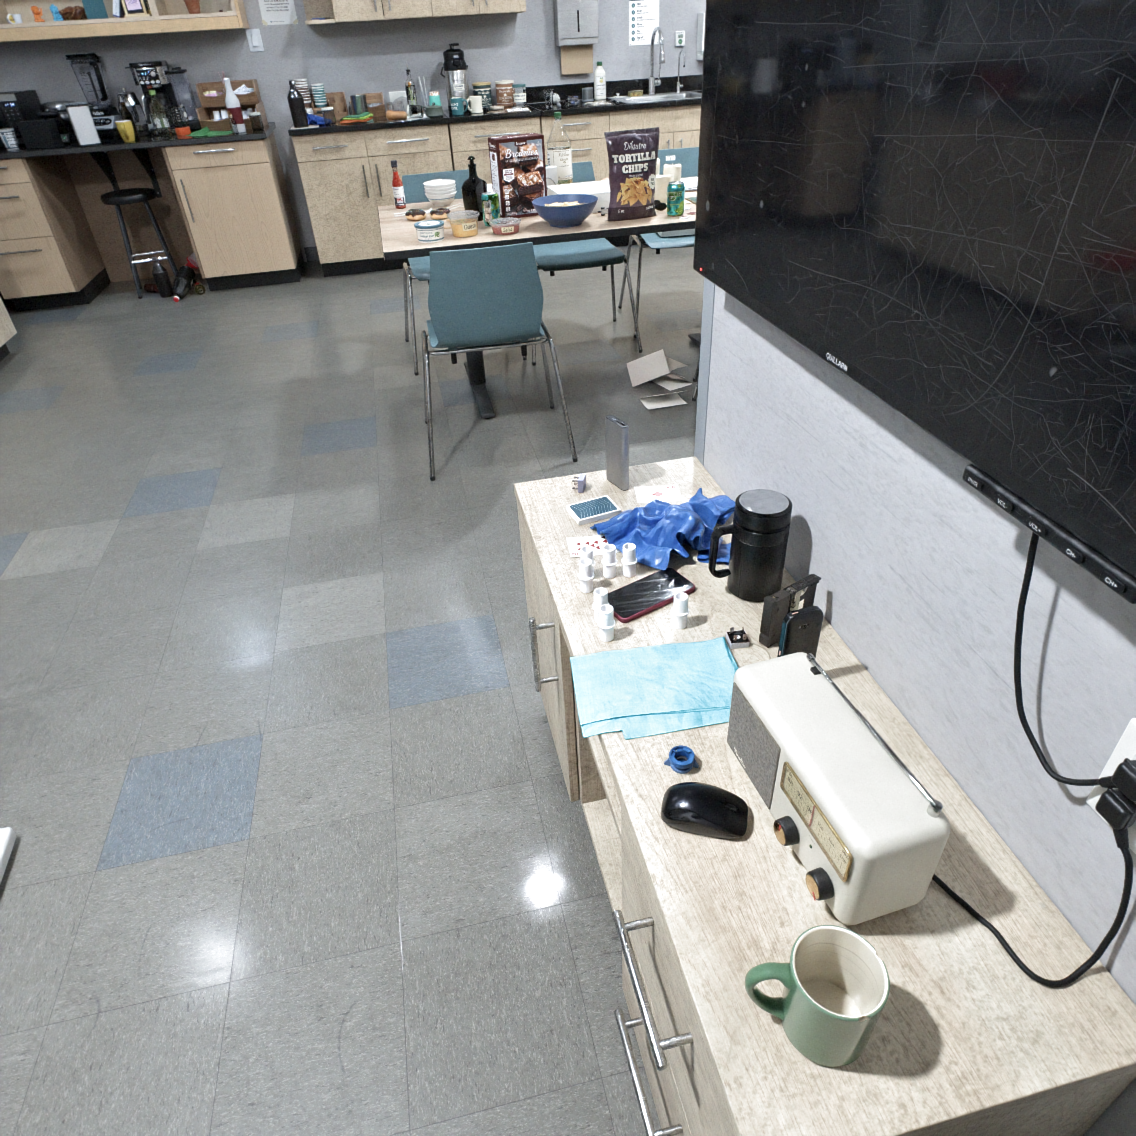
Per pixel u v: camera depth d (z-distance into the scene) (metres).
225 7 4.803
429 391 2.749
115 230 5.343
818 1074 0.679
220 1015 1.324
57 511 2.805
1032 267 0.599
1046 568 0.734
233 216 4.894
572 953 1.383
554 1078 1.220
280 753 1.803
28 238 4.725
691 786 0.895
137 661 2.098
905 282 0.752
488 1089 1.212
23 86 4.813
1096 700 0.702
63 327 4.672
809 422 1.138
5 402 3.710
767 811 0.904
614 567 1.285
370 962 1.387
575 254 3.715
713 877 0.839
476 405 3.406
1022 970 0.738
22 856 1.606
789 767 0.799
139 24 4.525
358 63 5.120
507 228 2.807
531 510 1.490
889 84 0.727
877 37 0.733
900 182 0.735
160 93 4.769
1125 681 0.668
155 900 1.509
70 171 5.099
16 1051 1.293
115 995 1.361
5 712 1.961
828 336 0.906
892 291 0.774
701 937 0.785
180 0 4.738
